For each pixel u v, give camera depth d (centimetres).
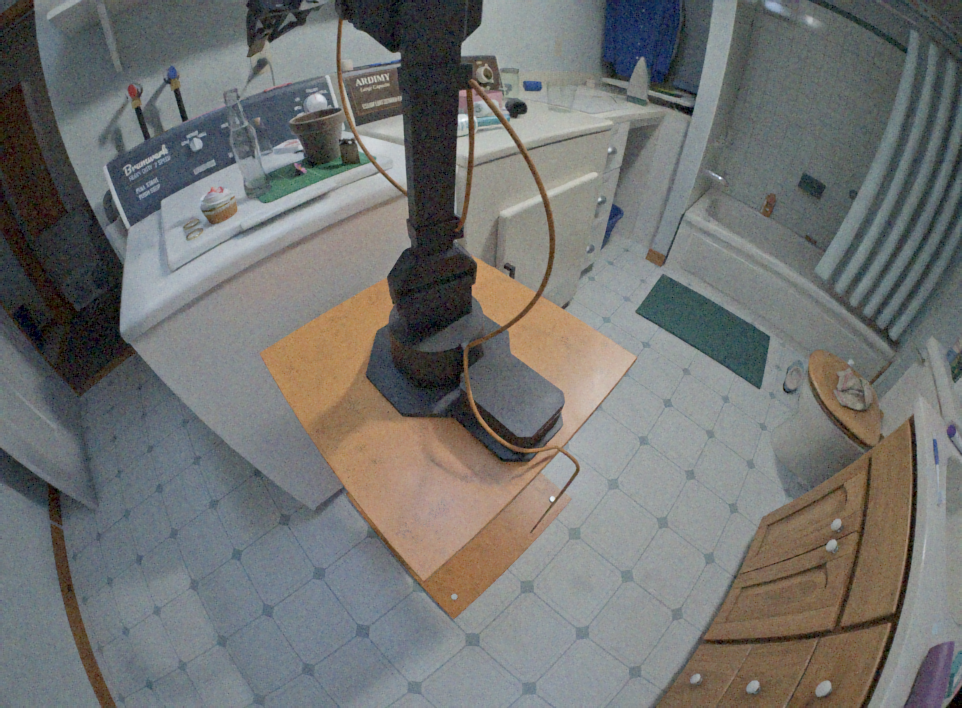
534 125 87.2
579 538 98.2
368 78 86.8
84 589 62.8
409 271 35.3
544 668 71.2
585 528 100.2
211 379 52.1
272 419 68.0
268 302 53.9
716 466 110.3
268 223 50.3
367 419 43.7
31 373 83.8
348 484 37.8
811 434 89.1
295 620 78.6
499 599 86.5
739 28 93.1
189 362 47.2
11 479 56.3
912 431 34.2
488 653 75.3
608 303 171.6
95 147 51.1
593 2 141.9
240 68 70.9
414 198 29.1
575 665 71.0
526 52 140.3
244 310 51.1
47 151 105.8
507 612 83.7
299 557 92.8
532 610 83.7
